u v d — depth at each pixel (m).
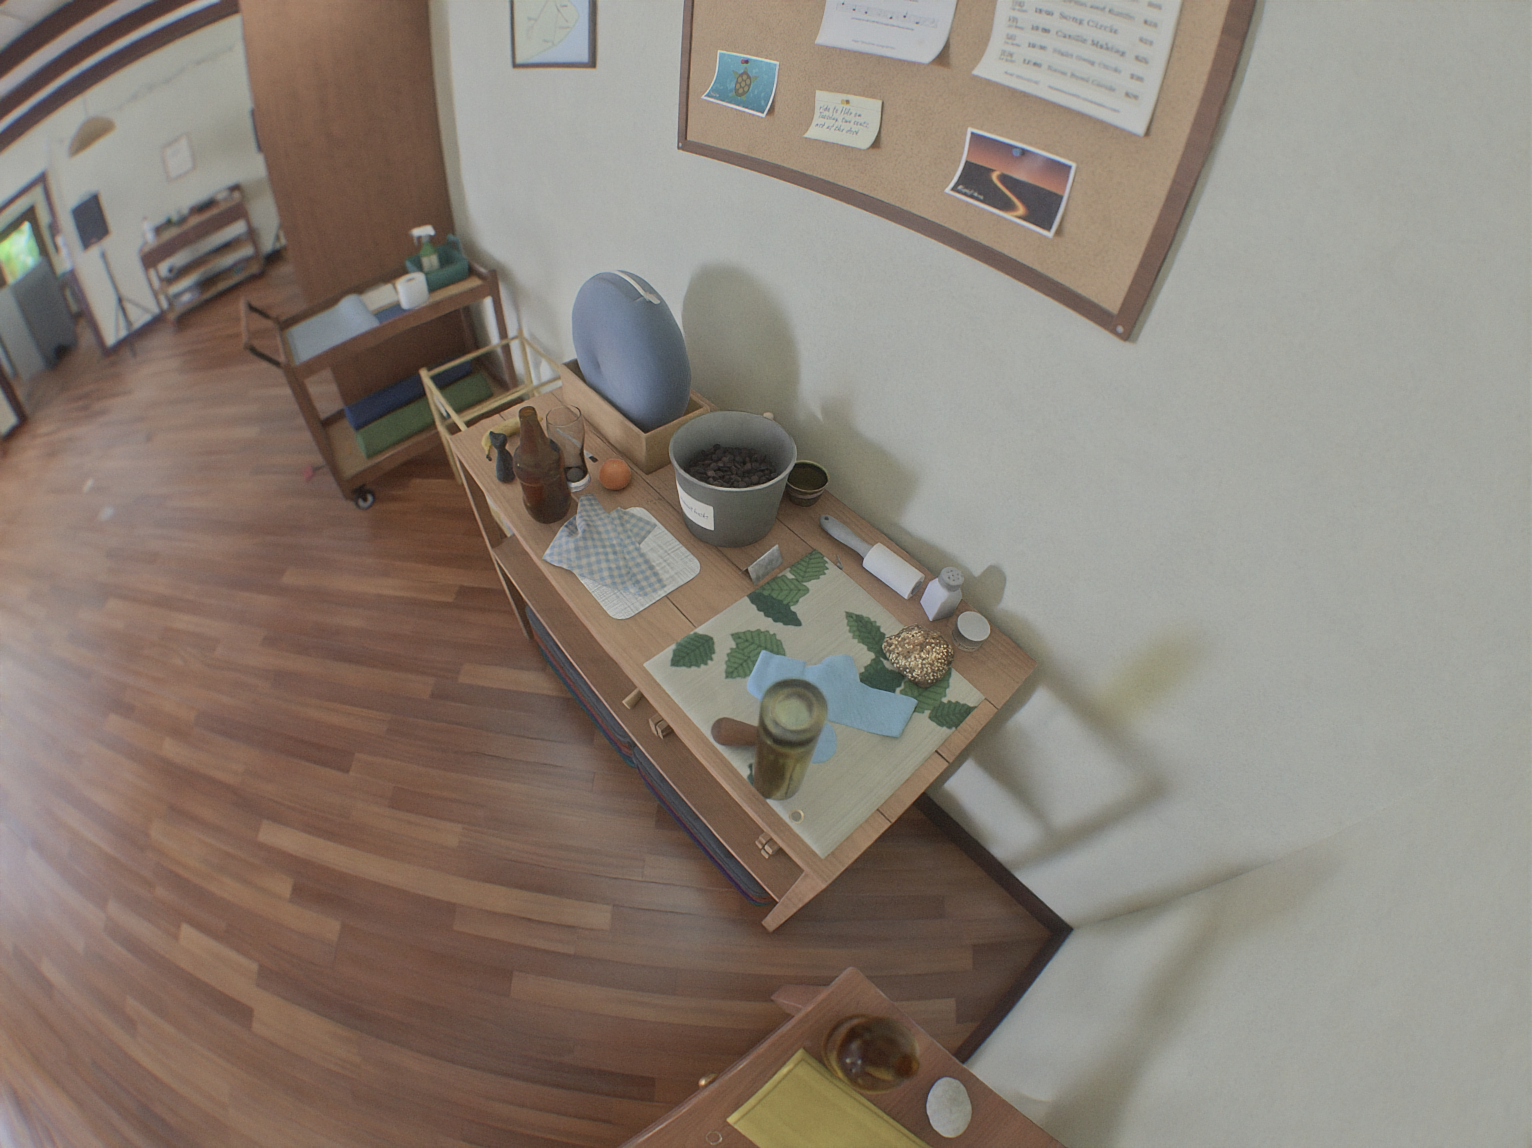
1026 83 0.483
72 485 2.059
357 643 1.761
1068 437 0.755
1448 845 0.354
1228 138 0.378
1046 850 1.272
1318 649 0.575
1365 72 0.208
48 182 1.444
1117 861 1.087
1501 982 0.150
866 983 0.679
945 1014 1.273
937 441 0.944
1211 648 0.720
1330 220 0.343
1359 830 0.566
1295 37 0.243
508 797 1.535
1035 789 1.198
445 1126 0.942
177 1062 0.761
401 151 1.695
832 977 1.329
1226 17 0.277
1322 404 0.455
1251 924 0.672
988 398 0.824
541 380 2.184
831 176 0.778
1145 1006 0.753
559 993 1.231
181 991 0.918
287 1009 1.019
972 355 0.804
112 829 1.132
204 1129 0.656
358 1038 1.034
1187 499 0.655
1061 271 0.619
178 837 1.214
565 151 1.245
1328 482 0.487
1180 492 0.659
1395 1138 0.139
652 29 0.815
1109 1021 0.808
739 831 1.121
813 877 0.757
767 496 0.987
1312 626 0.573
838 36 0.601
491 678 1.753
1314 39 0.228
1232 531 0.622
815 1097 0.576
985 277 0.715
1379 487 0.433
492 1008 1.175
